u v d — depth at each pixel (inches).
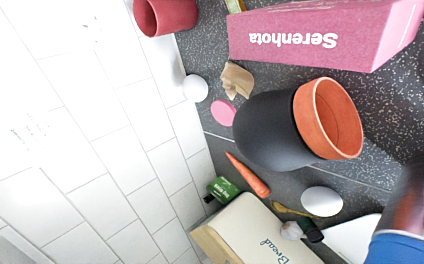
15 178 16.14
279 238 23.50
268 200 24.73
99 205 20.98
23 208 16.99
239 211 24.26
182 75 22.94
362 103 12.35
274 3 12.83
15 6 13.70
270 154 11.76
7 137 15.15
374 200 15.13
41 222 18.10
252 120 12.00
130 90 19.84
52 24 15.08
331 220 19.22
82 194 19.64
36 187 17.17
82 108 17.72
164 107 22.61
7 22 13.67
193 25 18.04
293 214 22.76
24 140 15.81
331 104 13.05
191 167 27.51
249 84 17.18
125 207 22.91
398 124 11.65
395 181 13.39
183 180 27.24
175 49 21.60
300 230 21.70
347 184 16.00
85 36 15.37
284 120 10.89
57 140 17.15
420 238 7.40
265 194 22.25
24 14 14.06
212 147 27.35
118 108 19.59
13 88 14.70
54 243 19.24
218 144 25.93
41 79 15.52
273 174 21.55
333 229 18.50
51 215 18.45
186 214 29.34
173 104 23.21
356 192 15.82
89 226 20.91
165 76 21.71
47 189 17.71
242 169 23.47
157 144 23.31
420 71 9.91
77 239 20.50
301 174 18.80
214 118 23.61
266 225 24.01
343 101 12.75
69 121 17.38
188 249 31.70
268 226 24.00
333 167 16.07
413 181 9.71
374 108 12.06
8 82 14.46
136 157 22.12
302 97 10.42
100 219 21.45
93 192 20.24
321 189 16.56
